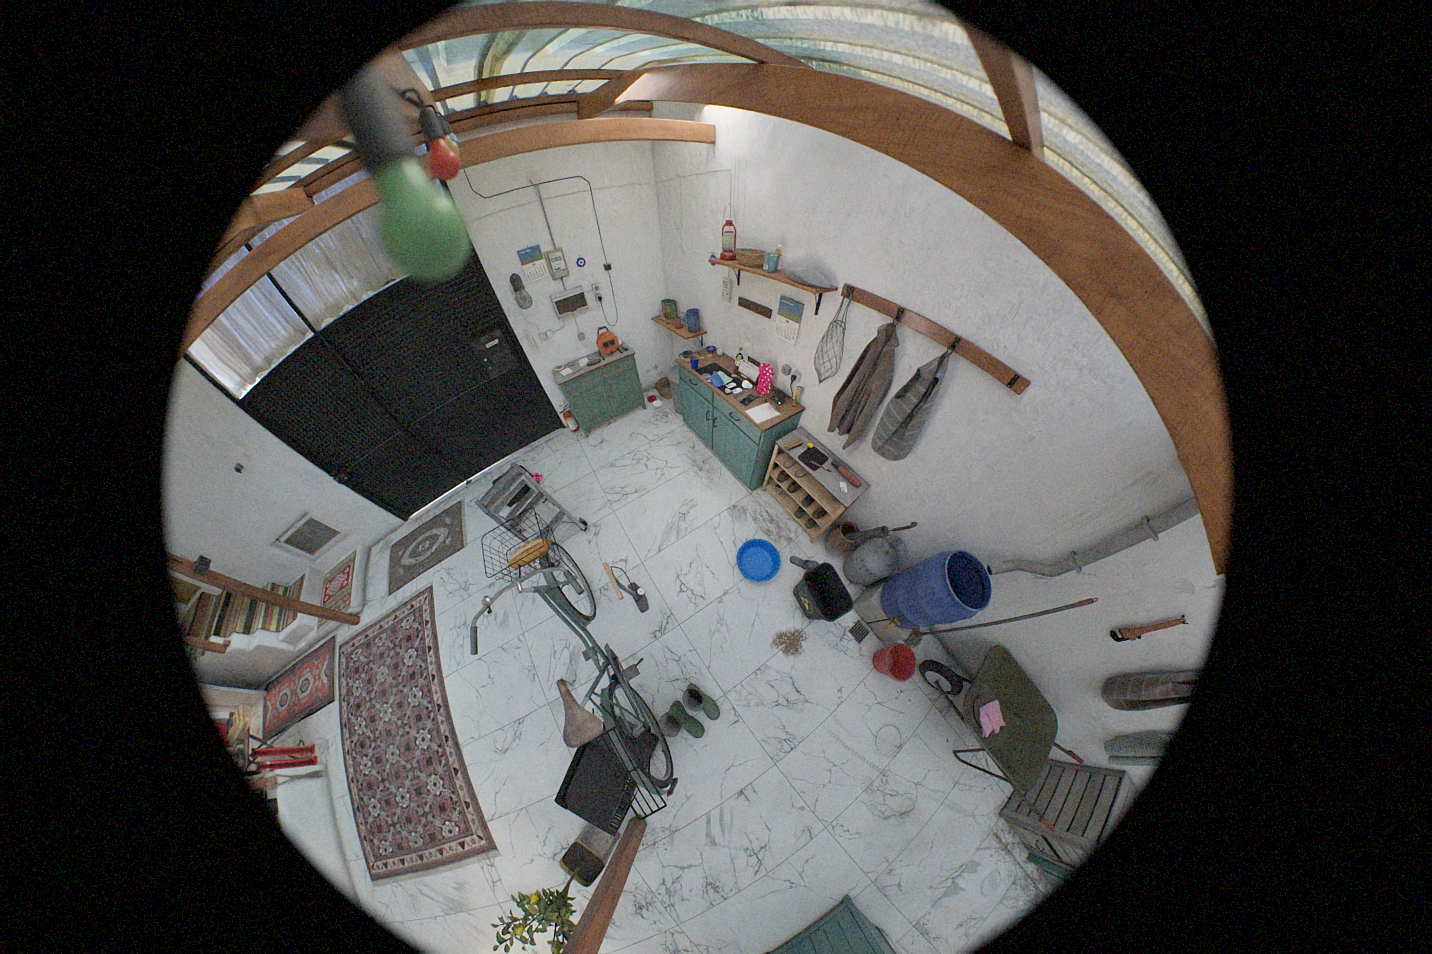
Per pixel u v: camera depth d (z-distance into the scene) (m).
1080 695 0.577
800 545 2.106
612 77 0.602
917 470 1.264
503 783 1.095
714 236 1.564
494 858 0.759
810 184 0.865
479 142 0.545
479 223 1.199
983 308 0.638
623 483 2.539
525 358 2.192
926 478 1.232
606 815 0.774
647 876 0.818
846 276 1.049
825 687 1.485
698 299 2.171
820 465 1.714
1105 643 0.481
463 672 1.520
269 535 1.111
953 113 0.172
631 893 0.740
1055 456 0.610
